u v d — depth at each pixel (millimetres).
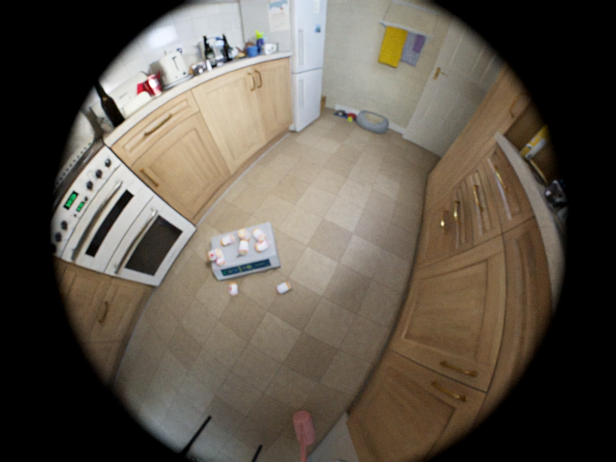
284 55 772
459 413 130
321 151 1483
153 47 311
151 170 536
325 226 1109
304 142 1552
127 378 444
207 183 948
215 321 800
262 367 697
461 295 395
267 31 673
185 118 563
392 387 417
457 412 137
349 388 642
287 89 1094
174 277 900
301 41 751
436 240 733
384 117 1667
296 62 893
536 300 120
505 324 178
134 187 464
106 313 410
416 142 1670
